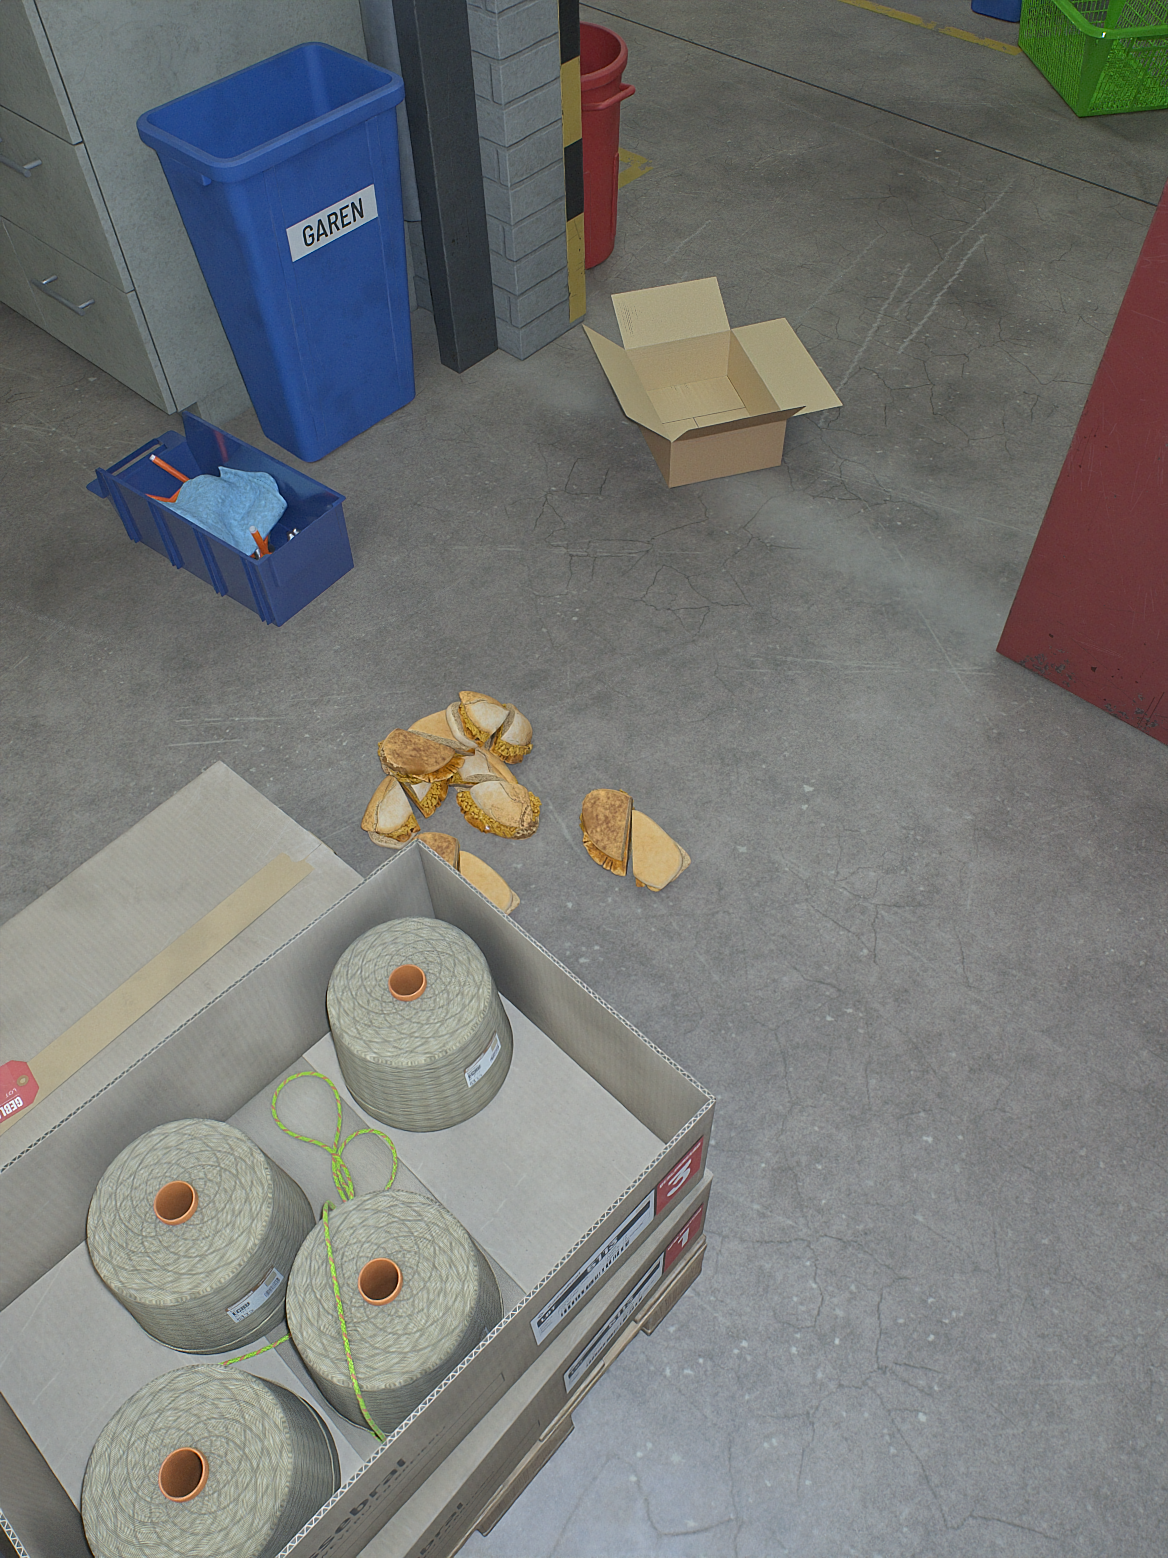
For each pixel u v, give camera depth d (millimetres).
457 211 2331
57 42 1868
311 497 2167
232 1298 1020
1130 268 2762
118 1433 927
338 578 2213
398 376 2449
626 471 2379
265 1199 1033
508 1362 1017
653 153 3141
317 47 2127
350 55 2095
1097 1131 1564
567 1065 1264
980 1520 1311
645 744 1967
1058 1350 1410
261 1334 1093
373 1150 1218
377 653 2103
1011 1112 1582
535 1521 1321
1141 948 1721
